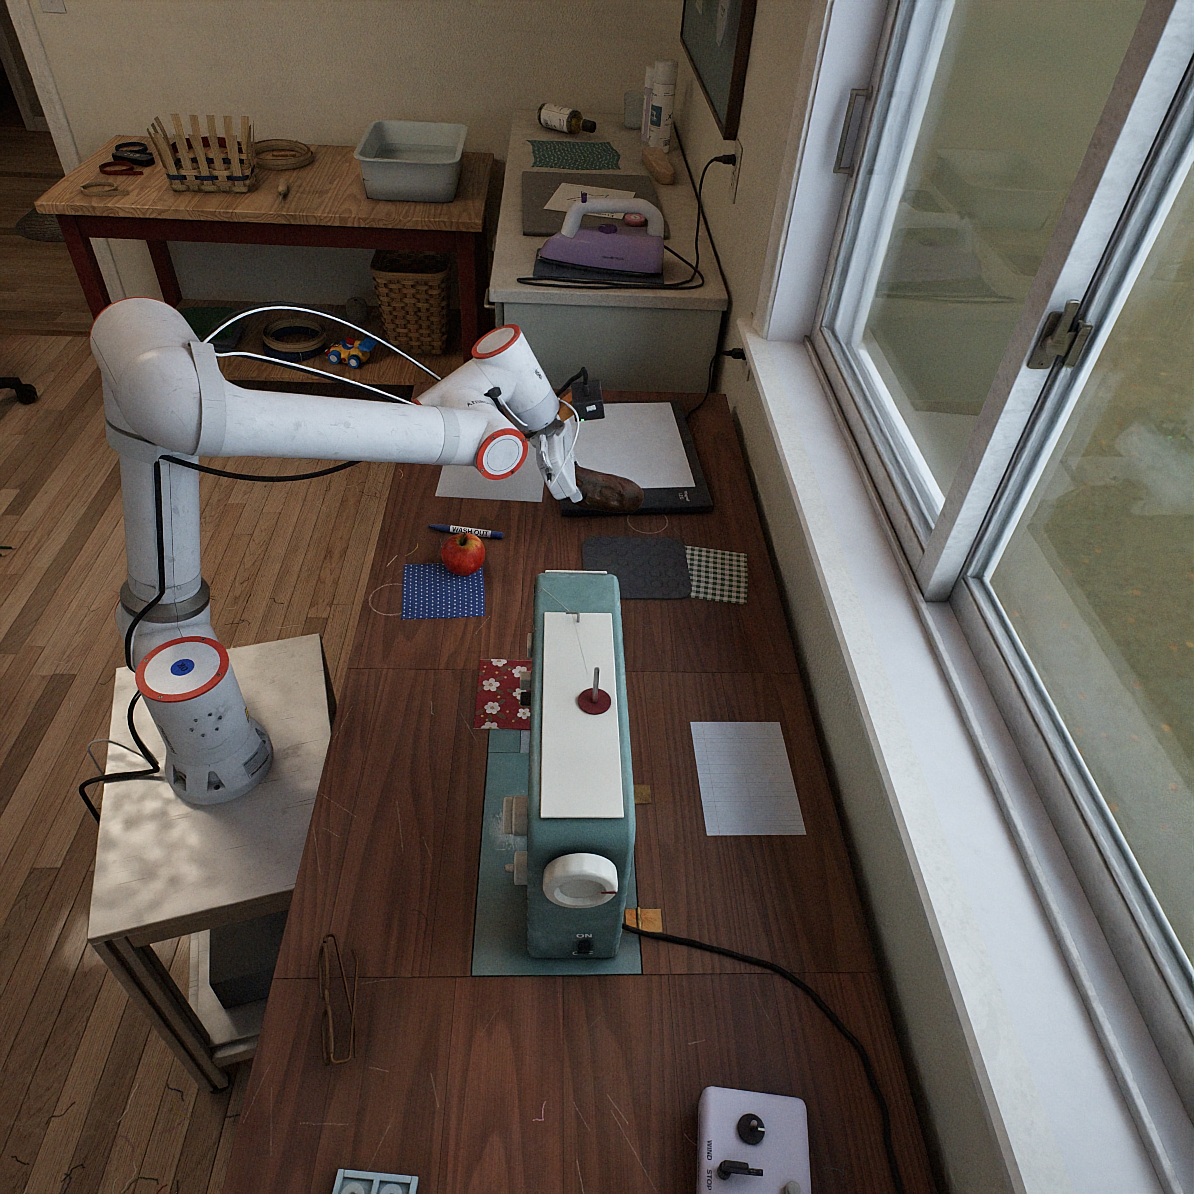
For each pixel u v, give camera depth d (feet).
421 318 9.541
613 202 6.130
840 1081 2.902
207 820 4.057
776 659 4.291
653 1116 2.795
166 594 3.890
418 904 3.270
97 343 3.341
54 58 8.985
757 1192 2.531
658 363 6.572
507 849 3.456
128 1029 5.216
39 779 6.427
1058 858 2.776
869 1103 2.858
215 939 4.807
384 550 4.721
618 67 9.216
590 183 7.671
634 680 4.140
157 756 4.298
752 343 5.227
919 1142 2.783
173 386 3.073
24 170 15.324
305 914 3.218
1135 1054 2.350
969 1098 2.629
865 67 4.281
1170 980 2.328
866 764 3.516
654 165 7.934
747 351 5.181
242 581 8.072
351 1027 2.857
